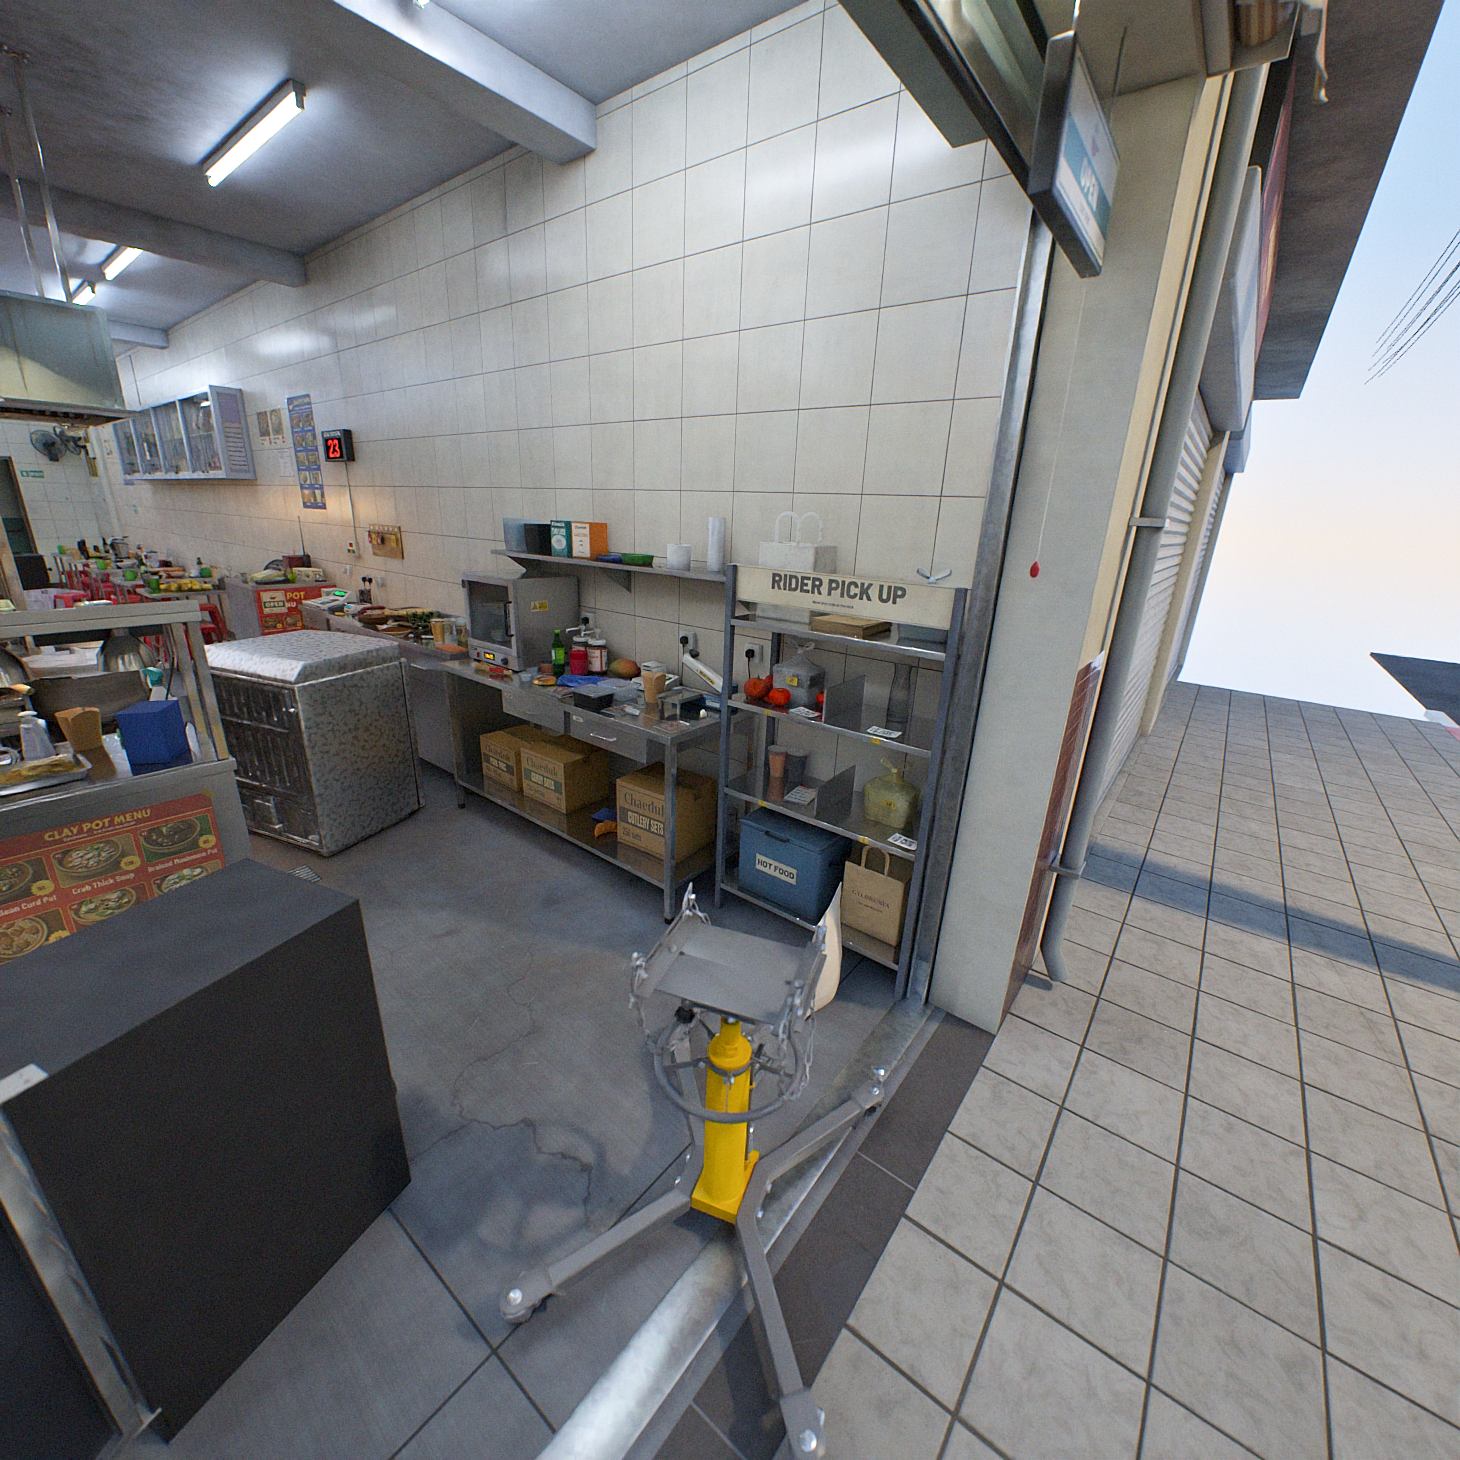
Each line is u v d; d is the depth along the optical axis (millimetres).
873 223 2116
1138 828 3798
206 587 6277
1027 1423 1233
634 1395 1250
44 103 2727
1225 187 1625
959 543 2191
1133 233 1486
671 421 2827
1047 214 1129
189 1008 1073
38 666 3025
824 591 2179
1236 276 1944
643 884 3010
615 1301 1407
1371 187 2921
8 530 11204
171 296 5492
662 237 2633
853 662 2550
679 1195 1542
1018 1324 1394
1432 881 3325
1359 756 5258
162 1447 1137
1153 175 1438
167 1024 1044
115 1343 1044
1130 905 3009
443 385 3814
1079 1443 1206
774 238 2339
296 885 1391
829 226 2207
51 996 1049
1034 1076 2044
